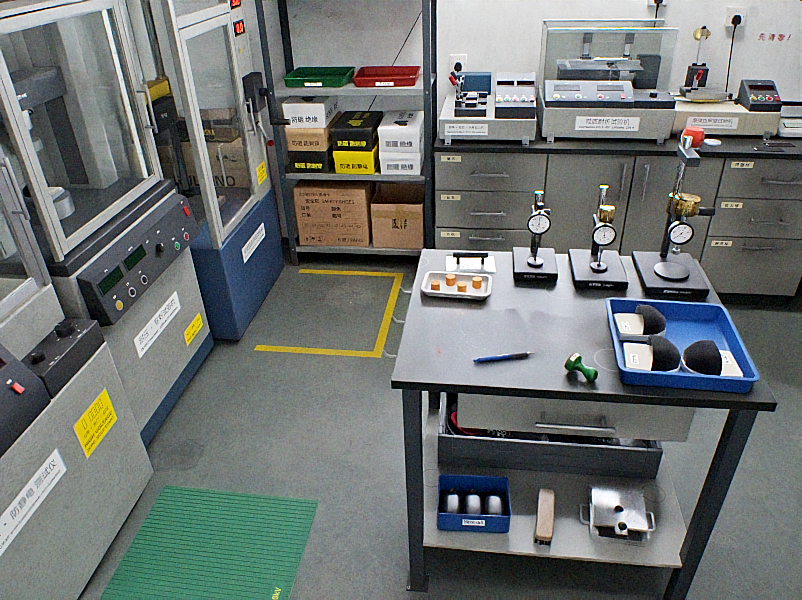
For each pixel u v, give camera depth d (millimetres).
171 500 2040
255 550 1867
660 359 1255
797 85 2899
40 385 1517
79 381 1667
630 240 2797
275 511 1991
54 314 1711
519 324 1476
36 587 1517
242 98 2699
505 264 1733
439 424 1839
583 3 2848
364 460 2177
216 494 2059
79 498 1683
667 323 1451
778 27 2778
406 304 3055
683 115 2616
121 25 1984
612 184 2669
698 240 2750
